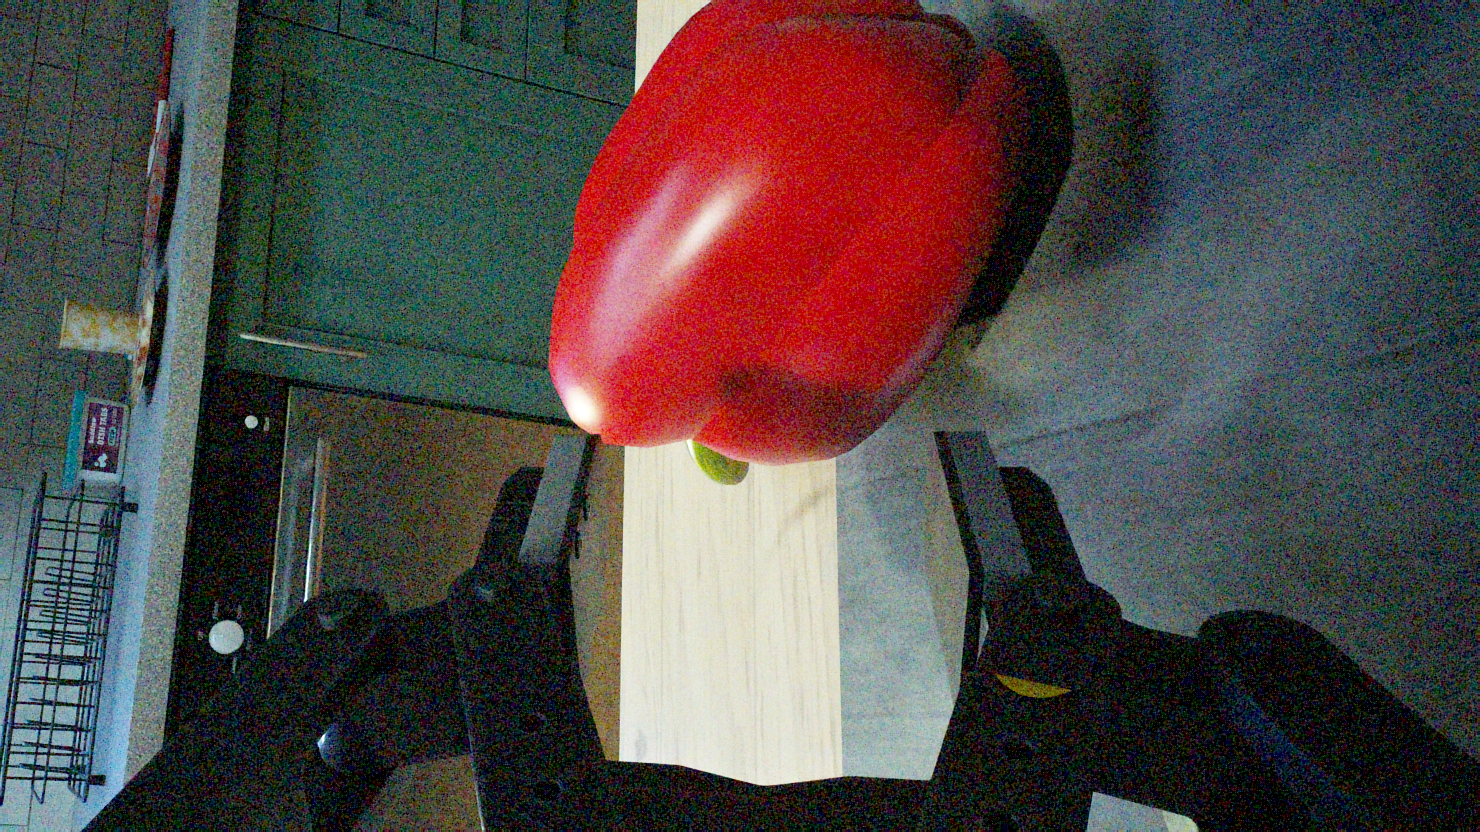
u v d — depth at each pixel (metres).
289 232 1.649
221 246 1.603
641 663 0.332
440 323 1.703
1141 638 0.133
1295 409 0.171
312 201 1.670
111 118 2.207
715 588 0.303
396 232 1.706
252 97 1.659
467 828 1.558
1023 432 0.217
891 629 0.242
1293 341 0.173
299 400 1.587
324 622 0.144
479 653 0.136
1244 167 0.183
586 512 0.166
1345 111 0.170
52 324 2.100
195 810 0.120
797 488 0.277
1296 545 0.169
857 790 0.115
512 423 1.691
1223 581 0.178
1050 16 0.224
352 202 1.691
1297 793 0.111
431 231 1.726
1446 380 0.154
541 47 1.841
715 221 0.201
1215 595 0.179
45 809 1.951
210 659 1.480
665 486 0.332
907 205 0.196
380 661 0.144
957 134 0.195
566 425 1.762
